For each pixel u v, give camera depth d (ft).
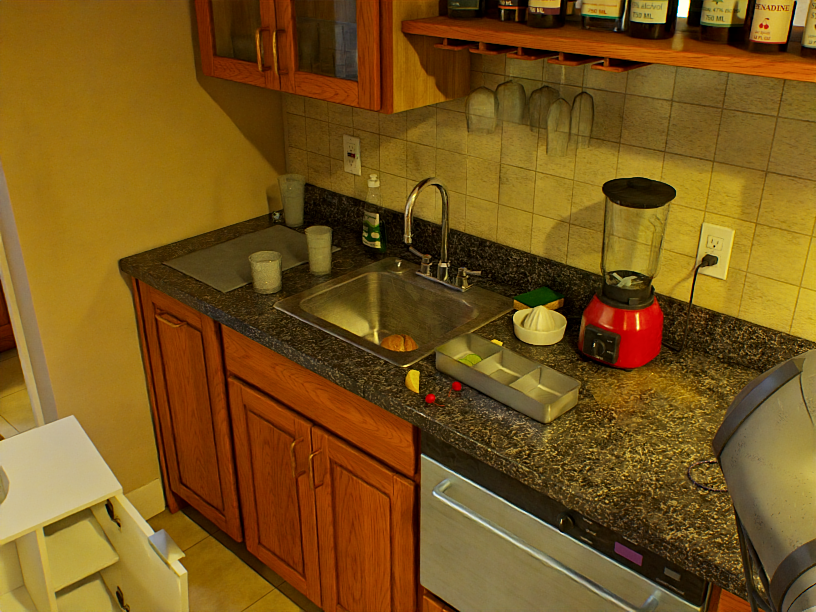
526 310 6.275
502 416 5.155
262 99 8.257
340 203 8.199
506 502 4.985
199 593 7.762
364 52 5.906
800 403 2.186
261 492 7.205
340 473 6.210
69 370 7.552
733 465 2.321
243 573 7.996
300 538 7.004
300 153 8.448
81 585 7.400
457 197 7.136
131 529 6.172
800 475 2.137
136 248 7.692
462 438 4.984
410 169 7.423
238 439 7.171
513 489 4.901
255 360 6.533
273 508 7.145
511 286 6.959
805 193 5.111
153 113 7.410
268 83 6.782
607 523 4.385
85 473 6.278
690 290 5.871
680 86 5.442
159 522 8.665
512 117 6.460
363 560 6.383
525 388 5.369
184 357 7.400
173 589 5.898
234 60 7.004
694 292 5.854
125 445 8.271
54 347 7.372
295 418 6.397
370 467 5.893
